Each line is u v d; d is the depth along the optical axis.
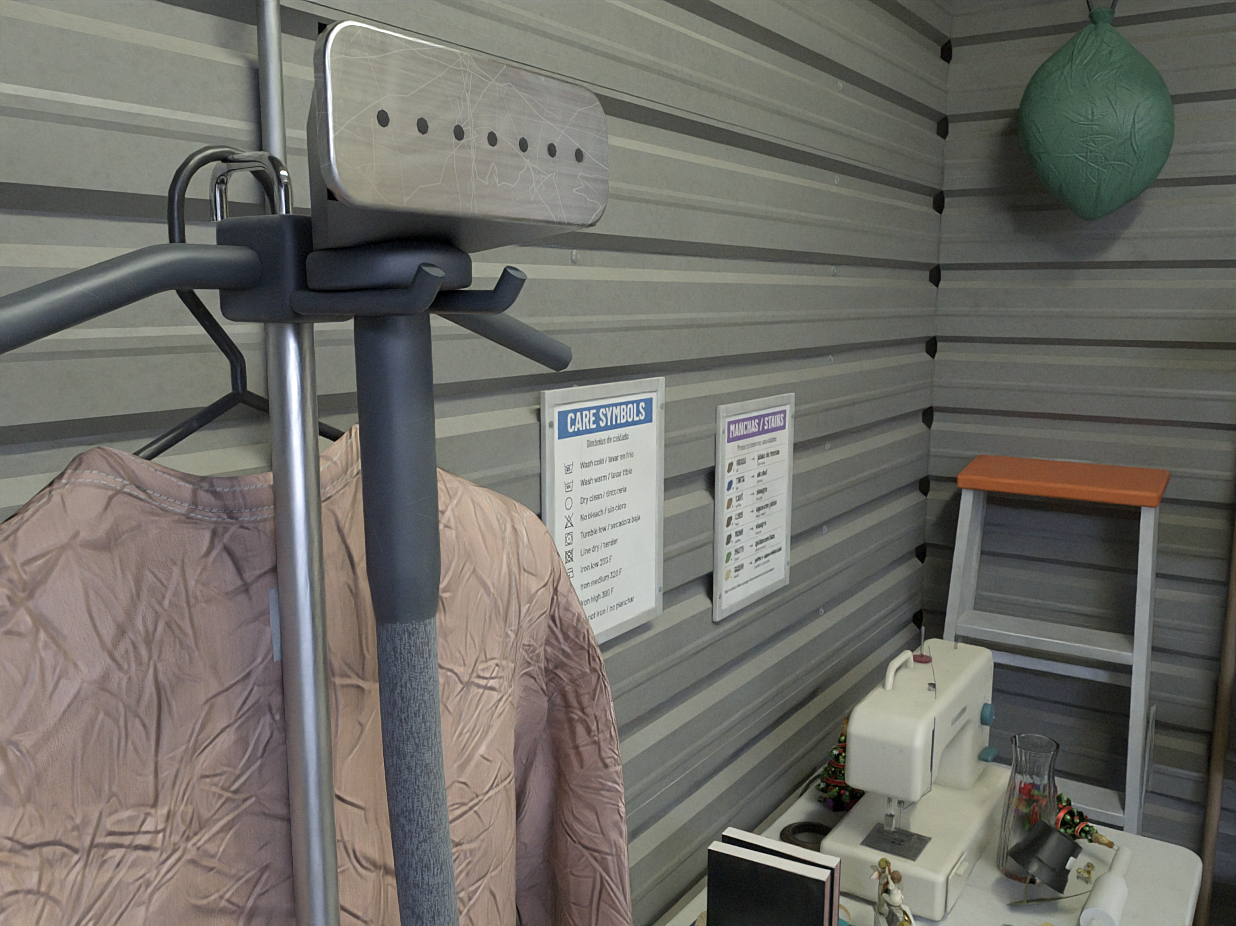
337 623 0.520
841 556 1.928
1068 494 2.015
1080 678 2.201
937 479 2.326
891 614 2.201
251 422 0.851
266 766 0.495
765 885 1.200
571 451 1.182
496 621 0.625
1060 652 2.052
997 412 2.231
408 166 0.355
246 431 0.848
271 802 0.500
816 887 1.168
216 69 0.774
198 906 0.469
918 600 2.347
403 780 0.447
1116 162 1.878
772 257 1.608
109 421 0.737
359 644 0.533
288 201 0.454
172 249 0.408
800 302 1.672
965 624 2.149
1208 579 2.046
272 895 0.508
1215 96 1.939
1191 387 2.016
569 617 0.690
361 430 0.428
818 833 1.679
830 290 1.769
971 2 2.143
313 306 0.414
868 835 1.519
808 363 1.767
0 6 0.655
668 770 1.449
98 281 0.383
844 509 1.918
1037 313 2.150
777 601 1.702
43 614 0.399
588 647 0.688
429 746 0.448
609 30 1.179
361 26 0.334
